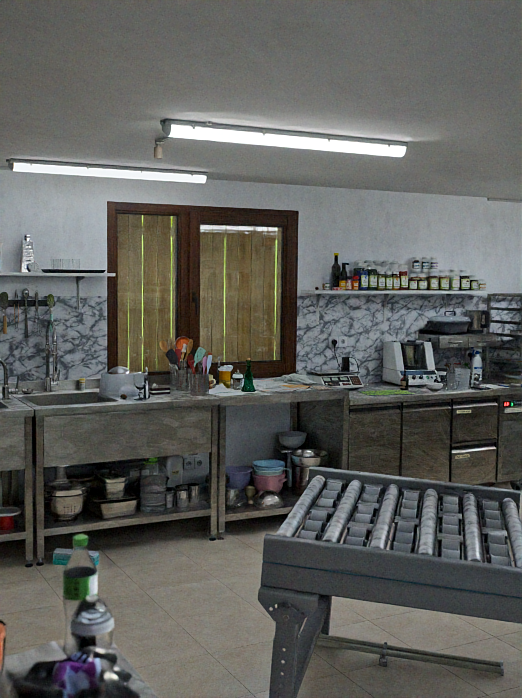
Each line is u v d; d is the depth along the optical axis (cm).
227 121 373.8
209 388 581.3
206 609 438.3
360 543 296.3
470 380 678.9
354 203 664.6
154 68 277.8
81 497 510.9
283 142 393.6
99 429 509.8
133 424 519.2
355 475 382.2
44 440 495.4
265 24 227.0
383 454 606.3
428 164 511.1
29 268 539.4
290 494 605.5
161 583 474.0
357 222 667.1
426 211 696.1
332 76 286.0
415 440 618.2
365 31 232.4
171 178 550.8
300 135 396.7
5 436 485.3
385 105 334.0
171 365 590.6
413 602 285.2
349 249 665.7
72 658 157.8
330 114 354.3
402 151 423.0
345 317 668.7
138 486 565.9
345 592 289.6
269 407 644.5
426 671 372.8
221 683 359.6
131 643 397.1
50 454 497.6
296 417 649.9
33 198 554.3
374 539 298.6
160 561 509.9
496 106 333.2
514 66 269.2
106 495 526.7
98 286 578.1
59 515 507.7
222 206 614.6
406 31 231.9
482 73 279.1
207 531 570.1
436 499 361.0
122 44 248.9
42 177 555.8
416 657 375.6
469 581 280.9
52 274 543.4
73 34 238.9
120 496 529.9
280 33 235.4
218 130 377.8
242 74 284.7
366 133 401.1
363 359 679.3
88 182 569.6
